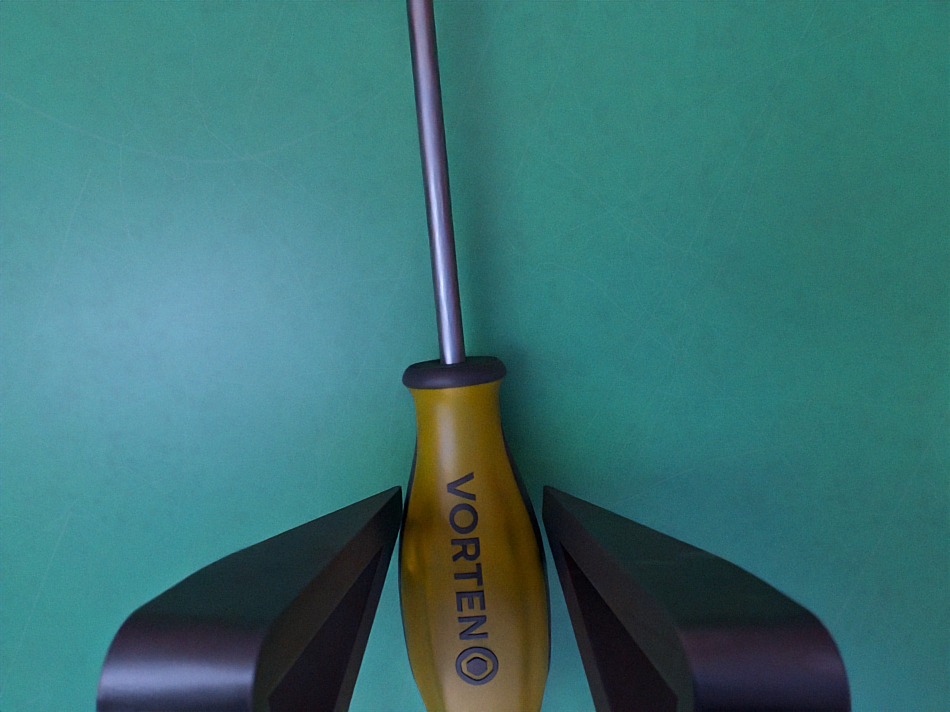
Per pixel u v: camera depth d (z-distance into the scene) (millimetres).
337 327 144
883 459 147
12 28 136
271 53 136
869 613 152
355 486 149
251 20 135
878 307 143
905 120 137
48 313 144
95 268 143
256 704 64
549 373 145
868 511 149
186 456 148
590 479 148
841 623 153
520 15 135
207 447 148
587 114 137
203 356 145
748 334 144
